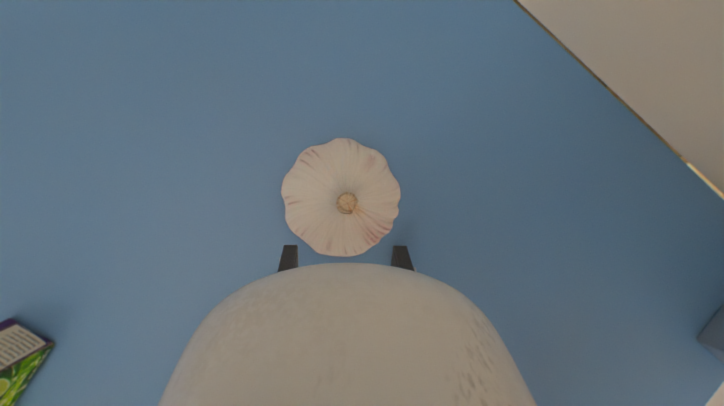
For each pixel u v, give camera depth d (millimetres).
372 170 153
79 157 179
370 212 150
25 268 179
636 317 213
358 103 190
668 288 214
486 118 197
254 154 187
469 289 202
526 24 196
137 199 183
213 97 183
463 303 73
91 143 179
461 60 194
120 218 182
